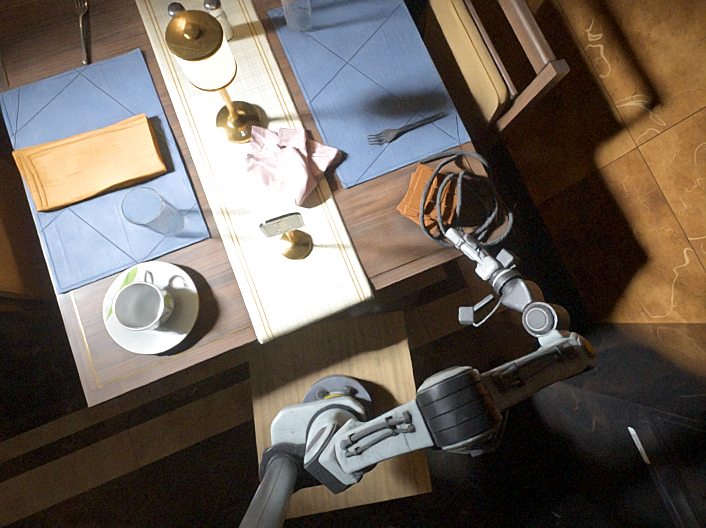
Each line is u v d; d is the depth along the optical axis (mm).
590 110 1055
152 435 1341
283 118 766
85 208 712
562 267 1426
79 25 766
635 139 959
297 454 645
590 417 888
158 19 788
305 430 659
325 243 727
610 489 926
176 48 517
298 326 699
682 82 806
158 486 1315
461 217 752
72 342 673
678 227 939
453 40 837
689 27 756
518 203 1545
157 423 1349
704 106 784
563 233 1367
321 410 664
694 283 955
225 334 689
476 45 778
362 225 738
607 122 1018
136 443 1334
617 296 1229
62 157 707
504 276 543
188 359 679
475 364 1445
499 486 1375
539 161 1343
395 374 862
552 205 1366
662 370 805
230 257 712
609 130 1022
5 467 1299
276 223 551
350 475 473
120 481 1311
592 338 1212
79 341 674
